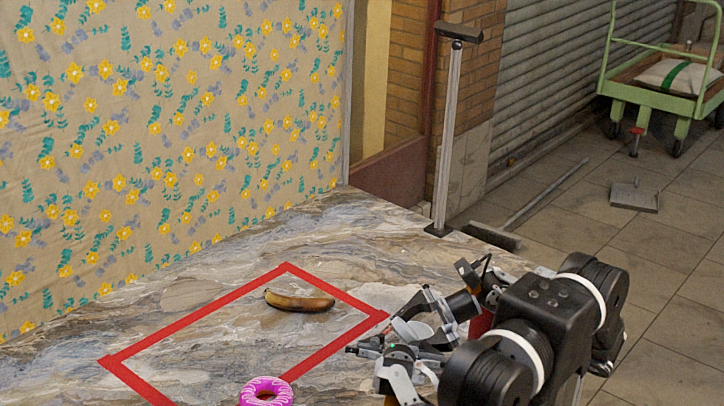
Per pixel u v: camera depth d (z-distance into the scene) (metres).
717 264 3.572
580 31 4.535
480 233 3.615
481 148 3.853
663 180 4.358
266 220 2.127
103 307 1.741
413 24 3.352
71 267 1.686
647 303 3.264
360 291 1.843
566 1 4.241
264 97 1.968
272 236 2.052
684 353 2.974
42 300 1.656
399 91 3.530
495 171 4.201
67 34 1.494
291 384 1.543
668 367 2.895
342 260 1.962
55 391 1.495
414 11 3.325
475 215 3.889
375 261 1.965
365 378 1.568
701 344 3.029
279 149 2.079
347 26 2.104
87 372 1.547
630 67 5.015
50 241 1.622
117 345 1.625
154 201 1.804
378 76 3.575
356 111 3.737
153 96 1.701
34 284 1.627
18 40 1.423
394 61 3.487
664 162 4.581
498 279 1.400
